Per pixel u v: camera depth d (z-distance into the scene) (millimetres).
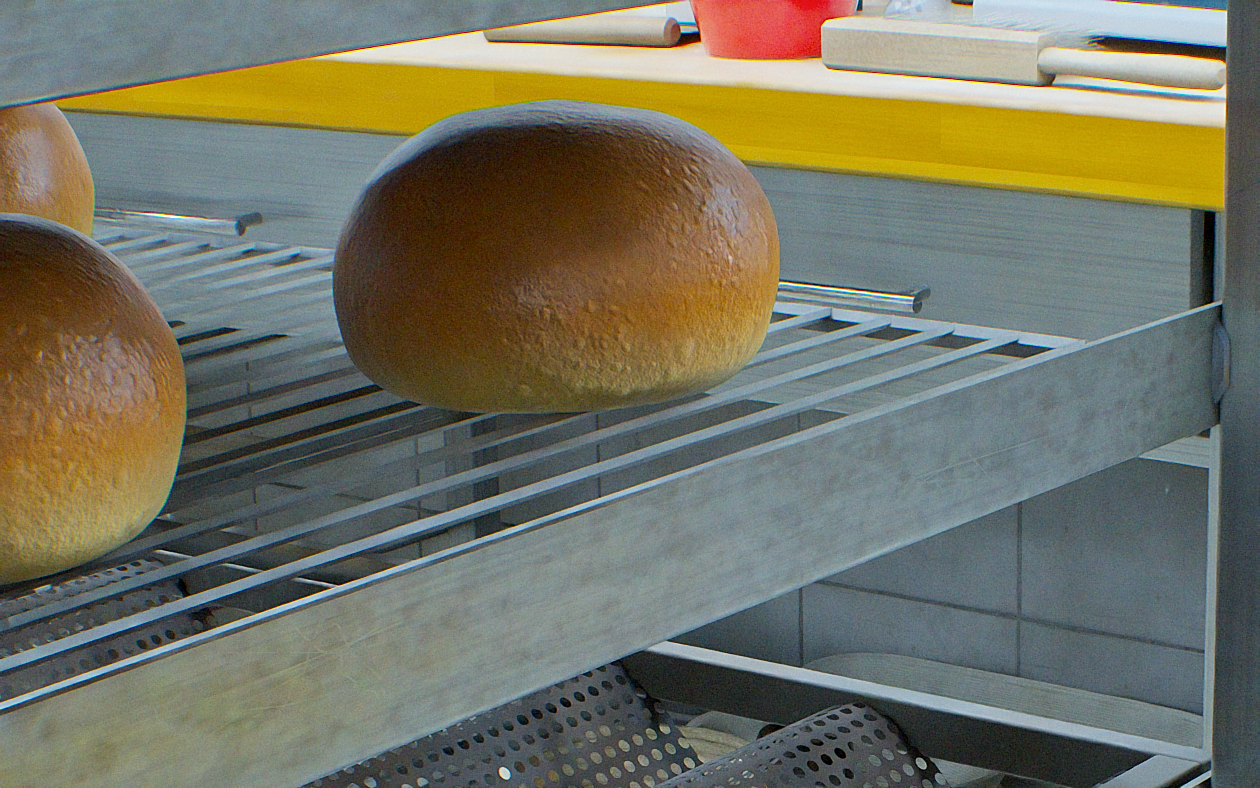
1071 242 1932
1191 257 1891
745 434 3099
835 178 2016
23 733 388
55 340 478
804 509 520
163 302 717
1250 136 609
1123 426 602
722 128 2017
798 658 3140
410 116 2162
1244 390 626
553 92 2086
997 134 1905
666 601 493
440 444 3330
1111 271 1923
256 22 397
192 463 562
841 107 1962
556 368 582
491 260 576
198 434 583
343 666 435
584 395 587
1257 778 650
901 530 545
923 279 2001
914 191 1986
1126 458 605
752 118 2002
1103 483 2886
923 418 544
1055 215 1933
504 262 575
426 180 585
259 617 471
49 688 438
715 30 2104
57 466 477
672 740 742
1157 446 615
